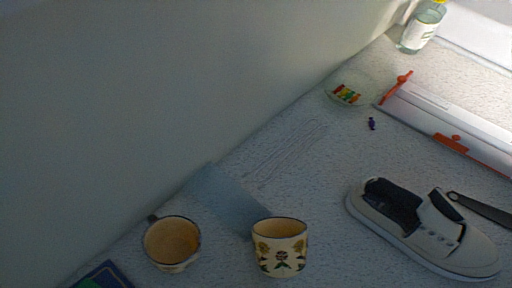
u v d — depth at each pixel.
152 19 0.423
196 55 0.526
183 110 0.598
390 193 0.790
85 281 0.671
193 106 0.612
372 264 0.754
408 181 0.861
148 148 0.598
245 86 0.701
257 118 0.855
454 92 1.015
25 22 0.326
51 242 0.582
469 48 1.086
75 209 0.567
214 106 0.665
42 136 0.423
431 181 0.865
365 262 0.755
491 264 0.712
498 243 0.801
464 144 0.915
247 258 0.739
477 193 0.859
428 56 1.081
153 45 0.451
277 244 0.654
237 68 0.634
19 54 0.341
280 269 0.667
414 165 0.885
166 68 0.497
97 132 0.483
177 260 0.720
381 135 0.923
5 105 0.365
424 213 0.706
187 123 0.635
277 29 0.646
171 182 0.748
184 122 0.625
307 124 0.923
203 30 0.501
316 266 0.742
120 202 0.652
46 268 0.624
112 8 0.377
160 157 0.646
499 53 1.048
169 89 0.533
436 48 1.100
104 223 0.661
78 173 0.513
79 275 0.701
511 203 0.853
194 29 0.486
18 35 0.329
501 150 0.913
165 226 0.713
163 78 0.506
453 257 0.707
